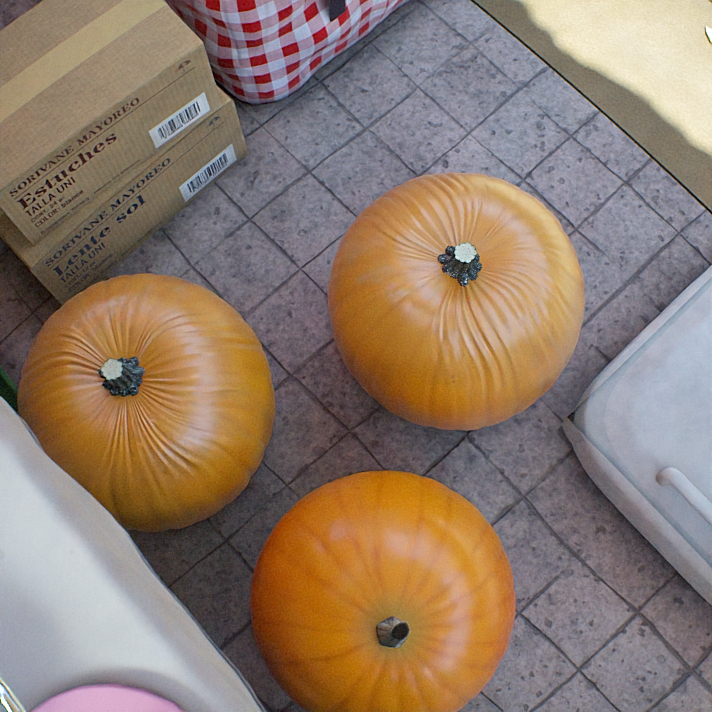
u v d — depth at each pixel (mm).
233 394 1073
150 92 1118
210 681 499
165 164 1260
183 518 1107
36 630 503
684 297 1250
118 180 1226
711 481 1157
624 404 1193
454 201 1094
